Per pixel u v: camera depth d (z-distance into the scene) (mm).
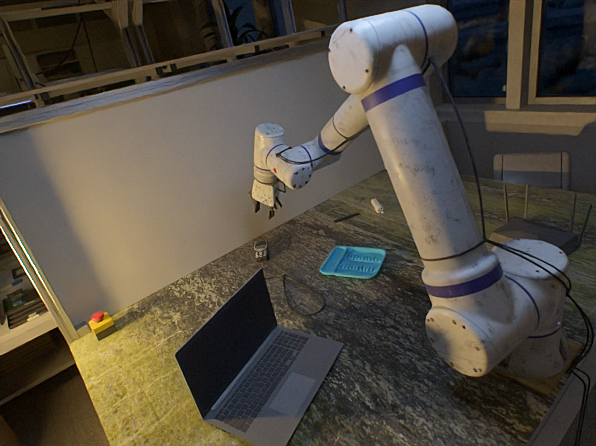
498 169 2082
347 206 1991
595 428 1569
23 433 2105
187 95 1510
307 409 972
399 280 1365
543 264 840
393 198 1971
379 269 1417
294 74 1802
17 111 6145
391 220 1768
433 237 776
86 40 6495
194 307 1455
